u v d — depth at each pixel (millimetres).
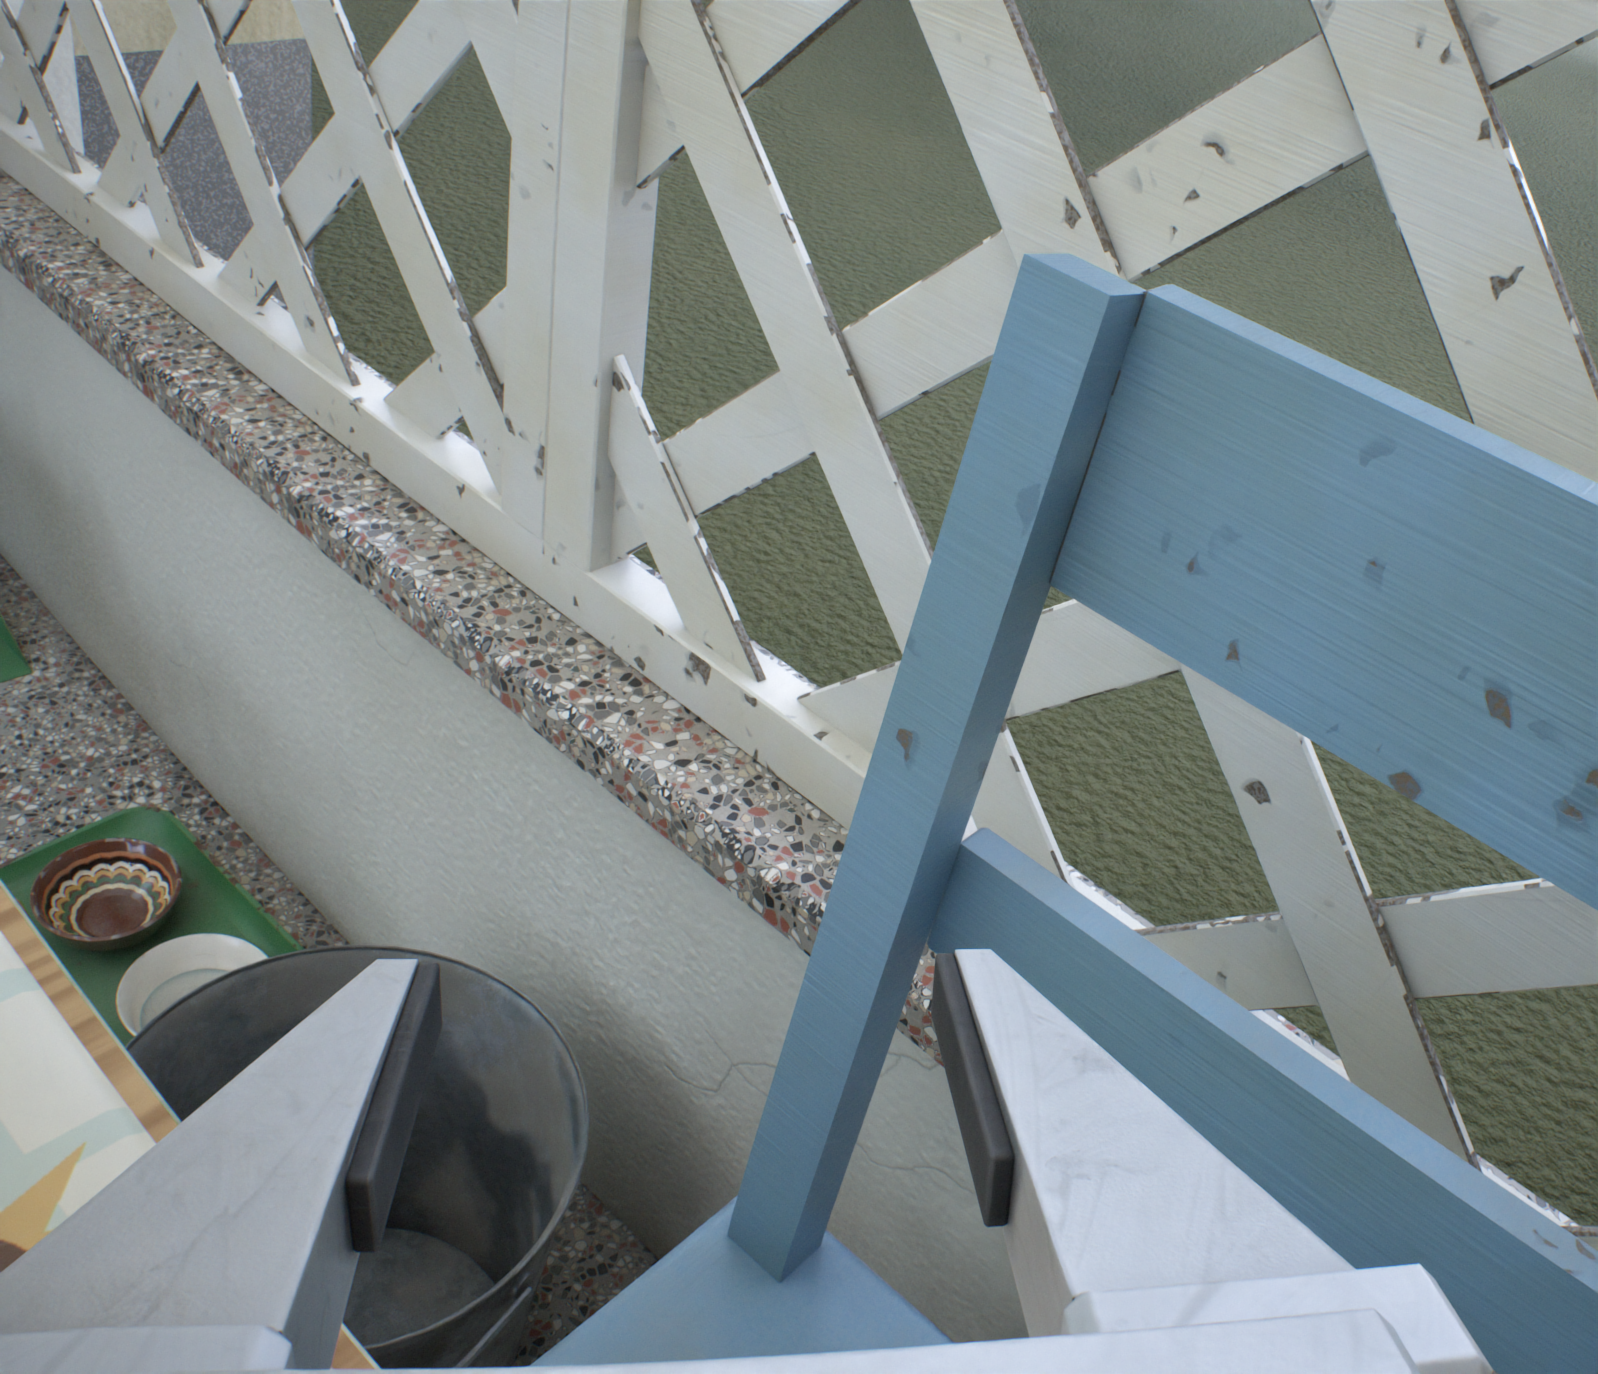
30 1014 304
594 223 786
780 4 677
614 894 929
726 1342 580
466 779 1002
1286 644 431
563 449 874
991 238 647
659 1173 1024
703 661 859
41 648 1455
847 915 531
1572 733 388
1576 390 505
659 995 937
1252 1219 107
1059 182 607
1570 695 386
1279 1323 76
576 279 811
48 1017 306
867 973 531
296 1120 108
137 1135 289
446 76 857
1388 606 409
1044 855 749
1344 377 405
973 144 627
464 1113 988
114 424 1204
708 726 879
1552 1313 435
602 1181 1087
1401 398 402
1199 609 445
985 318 664
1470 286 516
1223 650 443
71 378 1238
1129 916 756
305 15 914
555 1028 916
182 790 1347
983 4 601
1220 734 652
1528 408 518
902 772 499
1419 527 398
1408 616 407
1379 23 504
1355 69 515
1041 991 522
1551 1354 439
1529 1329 441
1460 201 508
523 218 823
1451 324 525
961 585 466
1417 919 628
